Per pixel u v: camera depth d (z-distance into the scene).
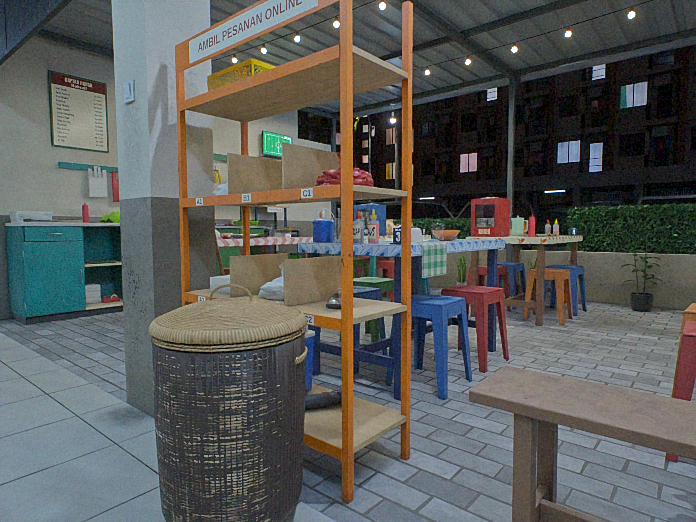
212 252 2.063
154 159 1.838
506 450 1.629
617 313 4.245
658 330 3.527
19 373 2.519
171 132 1.889
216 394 1.035
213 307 1.145
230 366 1.036
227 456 1.050
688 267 4.331
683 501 1.326
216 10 3.823
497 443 1.678
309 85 1.540
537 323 3.706
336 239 2.297
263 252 4.378
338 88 1.573
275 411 1.099
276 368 1.096
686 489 1.386
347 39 1.229
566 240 4.047
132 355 2.017
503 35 4.333
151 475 1.467
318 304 1.540
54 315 3.969
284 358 1.114
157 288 1.868
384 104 6.506
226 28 1.574
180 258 1.942
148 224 1.856
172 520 1.104
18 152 4.086
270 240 3.631
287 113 6.554
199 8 1.968
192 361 1.034
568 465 1.524
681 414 0.886
